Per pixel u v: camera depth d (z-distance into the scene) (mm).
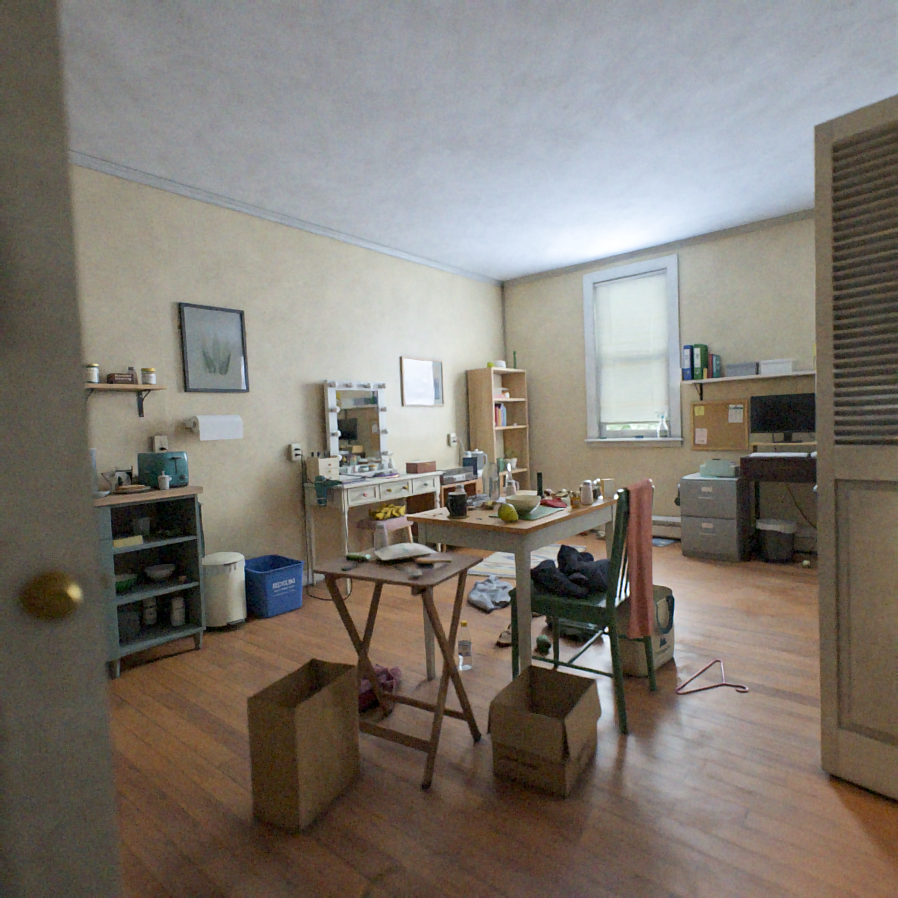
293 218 3923
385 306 4677
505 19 2070
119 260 3100
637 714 2119
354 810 1656
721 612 3154
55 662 779
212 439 3372
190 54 2193
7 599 742
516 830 1549
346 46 2181
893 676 1585
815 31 2215
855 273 1598
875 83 2591
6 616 742
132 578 2776
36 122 762
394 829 1572
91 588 808
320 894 1365
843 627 1674
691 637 2821
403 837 1540
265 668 2663
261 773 1632
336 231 4219
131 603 3107
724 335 4662
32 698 762
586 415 5500
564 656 2657
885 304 1544
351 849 1505
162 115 2603
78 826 799
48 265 771
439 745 1969
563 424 5668
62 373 783
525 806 1642
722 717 2076
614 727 2037
